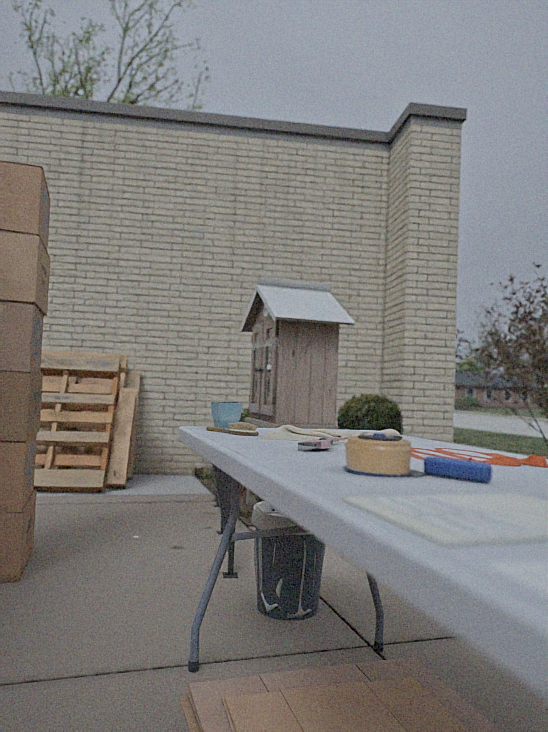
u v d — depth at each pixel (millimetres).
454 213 5318
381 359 5813
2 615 2070
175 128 5614
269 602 2158
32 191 2466
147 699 1558
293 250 5730
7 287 2428
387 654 1890
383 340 5813
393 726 1321
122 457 4691
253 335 4214
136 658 1788
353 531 594
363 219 5842
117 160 5529
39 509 3796
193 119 5606
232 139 5688
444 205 5307
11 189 2440
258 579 2214
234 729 1300
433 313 5253
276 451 1251
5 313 2428
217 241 5631
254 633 2009
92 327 5438
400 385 5249
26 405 2442
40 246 2509
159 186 5573
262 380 3918
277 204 5726
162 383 5507
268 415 3806
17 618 2049
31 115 5437
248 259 5666
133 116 5556
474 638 400
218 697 1442
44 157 5445
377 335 5816
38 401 2796
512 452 9418
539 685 341
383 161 5895
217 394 5586
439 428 5220
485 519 618
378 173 5882
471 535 543
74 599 2252
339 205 5813
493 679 1752
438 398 5229
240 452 1201
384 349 5770
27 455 2507
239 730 1284
